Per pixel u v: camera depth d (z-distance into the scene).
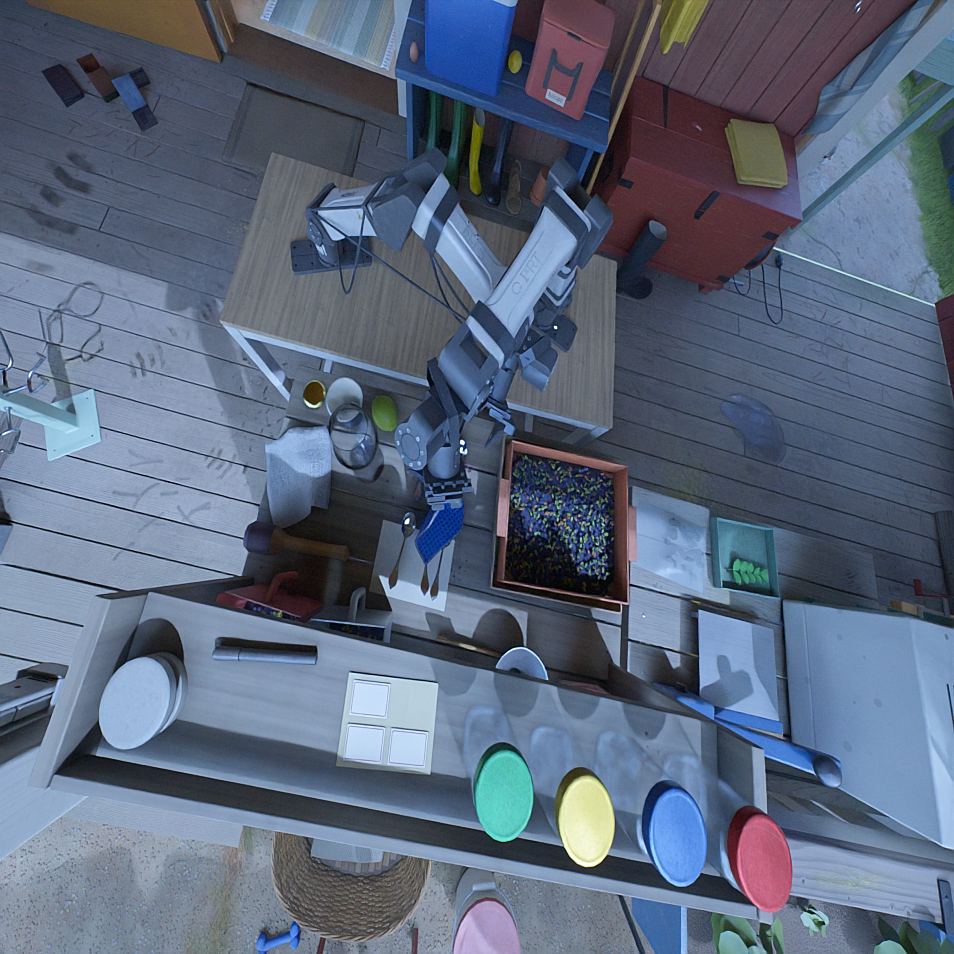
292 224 0.814
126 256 1.548
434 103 1.655
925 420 2.003
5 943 1.057
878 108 2.564
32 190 1.551
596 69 1.323
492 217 1.872
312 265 0.789
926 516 1.864
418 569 0.731
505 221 1.878
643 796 0.441
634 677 0.658
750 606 0.818
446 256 0.528
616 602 0.703
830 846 0.600
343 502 0.738
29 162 1.575
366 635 0.683
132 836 1.149
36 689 0.368
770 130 1.530
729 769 0.447
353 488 0.747
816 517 1.767
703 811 0.447
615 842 0.426
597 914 1.284
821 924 0.612
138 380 1.447
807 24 1.346
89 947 1.081
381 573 0.719
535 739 0.437
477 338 0.433
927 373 2.081
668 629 0.780
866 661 0.654
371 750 0.408
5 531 1.259
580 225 0.398
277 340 0.774
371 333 0.785
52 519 1.302
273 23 1.932
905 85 2.674
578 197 0.454
